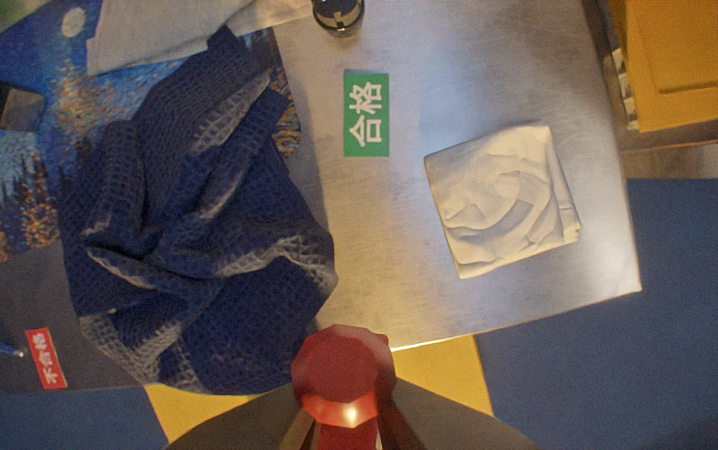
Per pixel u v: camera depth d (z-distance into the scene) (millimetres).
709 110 481
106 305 372
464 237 357
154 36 369
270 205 387
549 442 1197
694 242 1110
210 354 399
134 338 364
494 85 366
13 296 428
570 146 364
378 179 381
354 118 378
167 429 525
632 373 1158
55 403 1344
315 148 383
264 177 375
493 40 362
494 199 360
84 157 403
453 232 362
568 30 355
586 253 370
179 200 360
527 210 362
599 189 364
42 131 406
